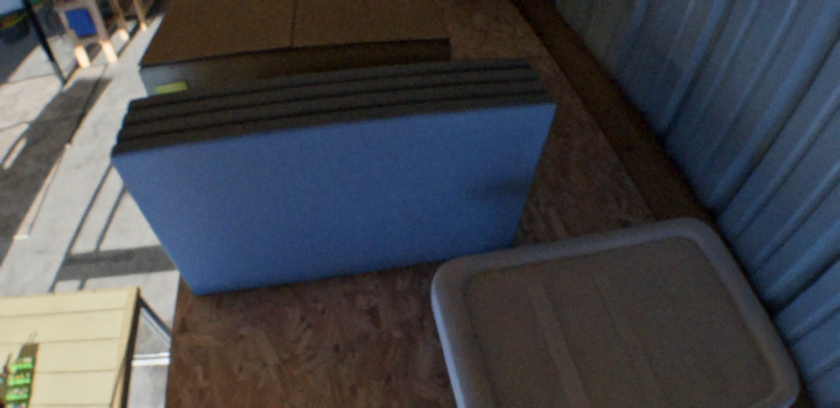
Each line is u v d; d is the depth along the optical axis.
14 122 3.571
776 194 0.674
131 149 0.443
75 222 2.879
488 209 0.650
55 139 3.423
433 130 0.514
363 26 0.620
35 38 4.646
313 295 0.681
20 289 2.489
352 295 0.684
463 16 1.279
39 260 2.649
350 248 0.651
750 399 0.430
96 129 3.531
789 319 0.653
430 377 0.607
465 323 0.479
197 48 0.576
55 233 2.804
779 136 0.654
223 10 0.649
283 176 0.517
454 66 0.561
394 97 0.513
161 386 2.215
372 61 0.614
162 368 2.281
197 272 0.619
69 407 1.332
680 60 0.881
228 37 0.595
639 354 0.468
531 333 0.484
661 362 0.463
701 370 0.455
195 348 0.611
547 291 0.519
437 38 0.607
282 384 0.588
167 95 0.505
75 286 2.553
